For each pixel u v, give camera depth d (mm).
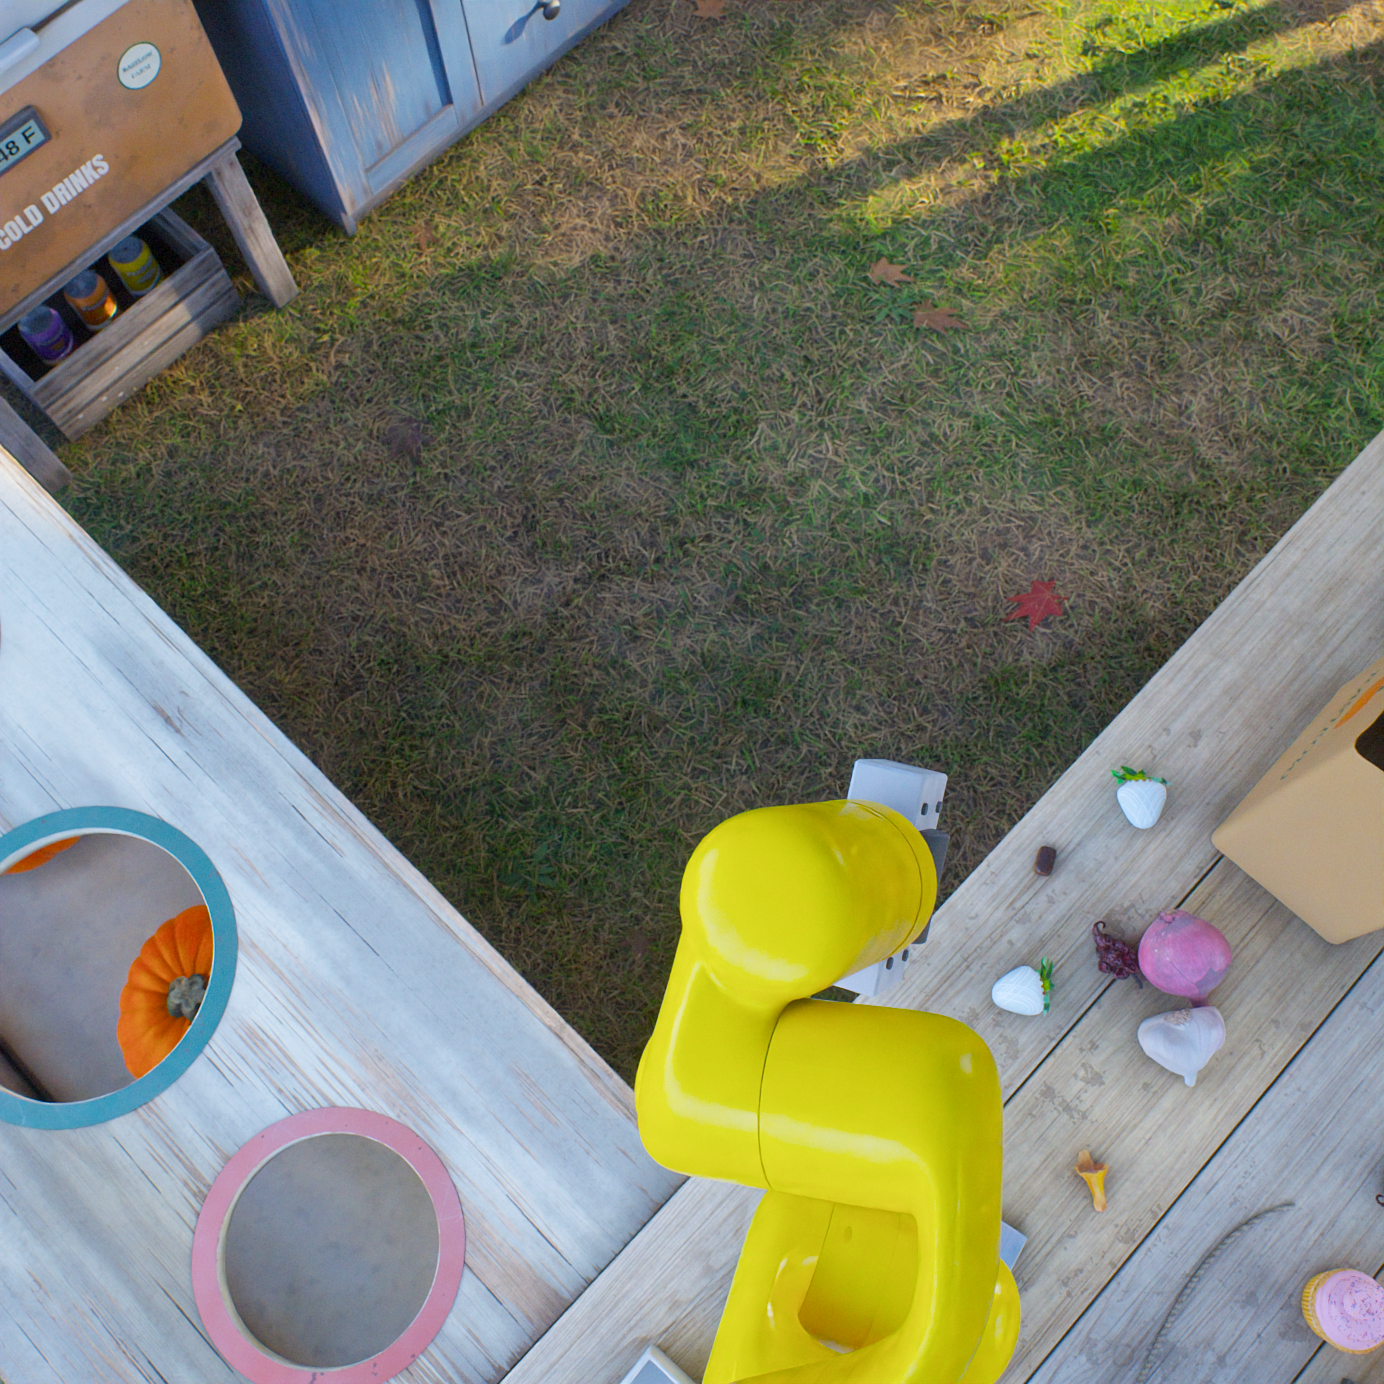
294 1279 1651
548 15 2322
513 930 2021
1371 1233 1169
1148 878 1268
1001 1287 872
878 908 554
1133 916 1258
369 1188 1682
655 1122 551
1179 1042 1171
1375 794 1016
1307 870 1178
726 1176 550
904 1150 509
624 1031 1975
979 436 2263
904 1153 509
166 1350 1199
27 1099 1271
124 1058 1629
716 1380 807
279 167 2423
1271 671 1329
